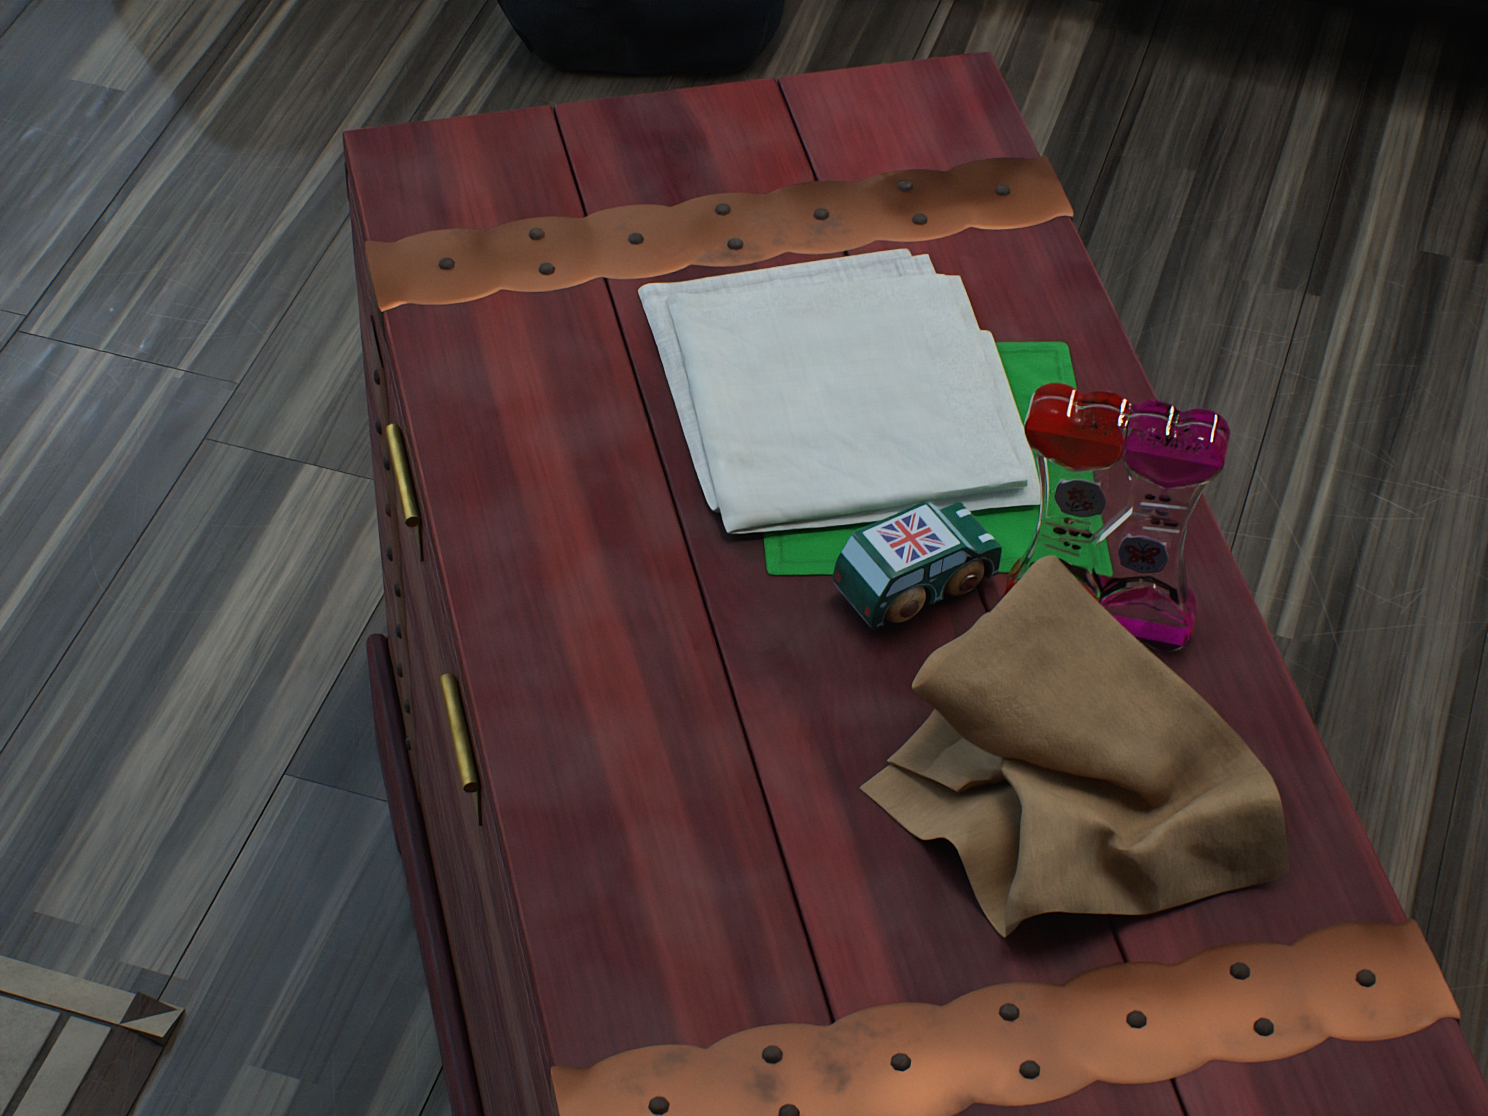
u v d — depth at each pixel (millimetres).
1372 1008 1295
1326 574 2202
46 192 2484
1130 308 2404
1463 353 2373
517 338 1589
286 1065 1887
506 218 1657
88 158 2516
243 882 1987
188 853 2004
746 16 2533
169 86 2586
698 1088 1260
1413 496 2260
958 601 1460
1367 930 1324
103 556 2194
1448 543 2226
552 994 1294
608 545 1483
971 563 1448
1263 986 1302
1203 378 2348
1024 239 1652
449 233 1646
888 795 1372
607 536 1487
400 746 1934
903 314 1596
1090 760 1346
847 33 2656
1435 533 2233
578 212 1662
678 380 1559
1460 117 2586
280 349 2354
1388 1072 1273
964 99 1739
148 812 2027
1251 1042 1281
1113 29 2666
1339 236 2472
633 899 1331
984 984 1302
